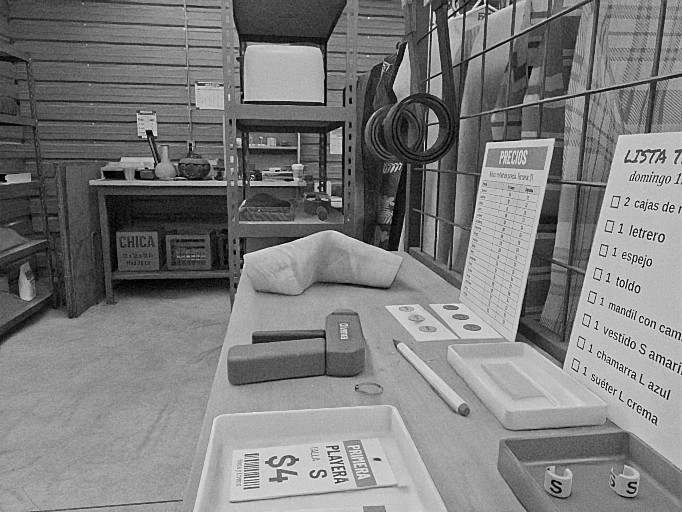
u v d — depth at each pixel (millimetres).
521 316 539
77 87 3999
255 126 2449
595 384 368
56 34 3905
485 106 891
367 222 2001
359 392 382
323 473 279
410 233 946
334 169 4403
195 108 4165
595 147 577
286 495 261
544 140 472
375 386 397
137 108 4090
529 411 331
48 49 3918
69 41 3935
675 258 311
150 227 4003
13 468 1732
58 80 3972
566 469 269
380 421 322
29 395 2256
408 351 447
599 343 369
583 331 389
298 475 276
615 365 351
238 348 409
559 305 605
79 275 3349
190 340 2950
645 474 283
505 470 279
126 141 4143
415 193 932
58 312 3441
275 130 2466
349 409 318
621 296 353
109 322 3249
